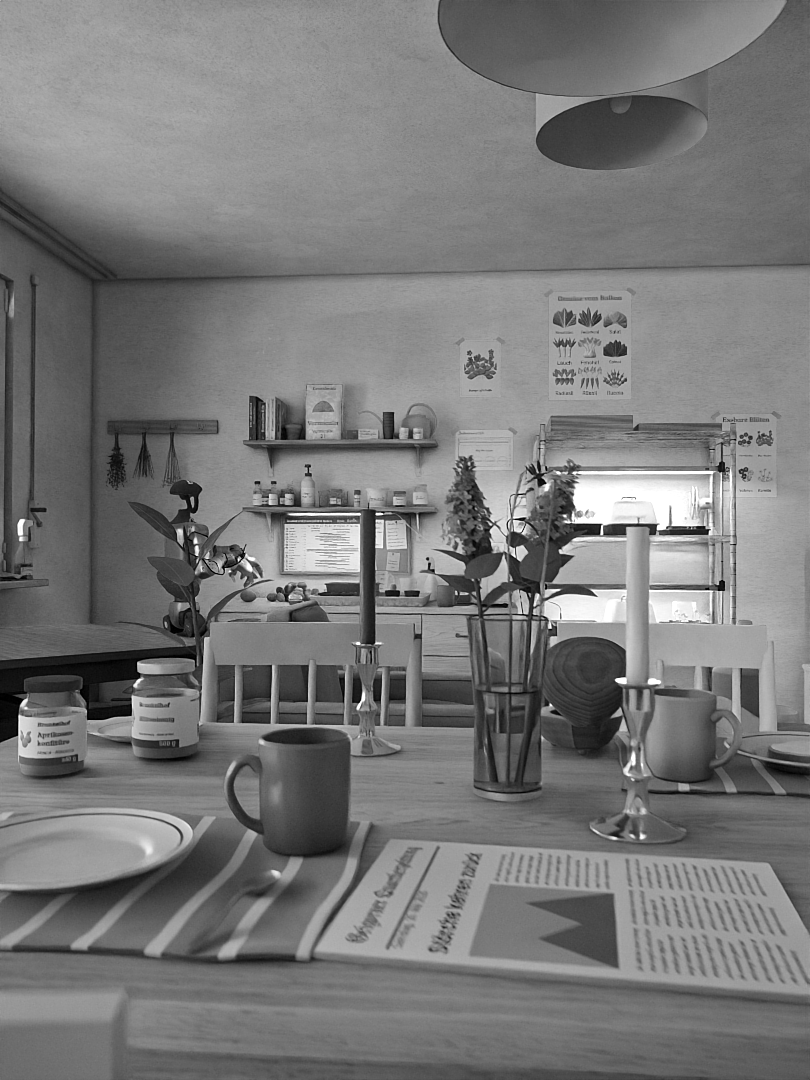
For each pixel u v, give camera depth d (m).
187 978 0.570
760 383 4.699
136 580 4.967
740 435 4.704
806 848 0.823
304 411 4.900
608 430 4.338
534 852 0.793
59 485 4.622
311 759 0.783
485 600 1.049
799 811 0.939
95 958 0.597
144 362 4.979
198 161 3.459
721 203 3.858
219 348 4.944
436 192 3.751
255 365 4.926
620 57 1.099
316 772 0.784
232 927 0.642
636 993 0.553
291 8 2.475
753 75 2.816
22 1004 0.277
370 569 1.214
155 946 0.607
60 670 2.326
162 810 0.934
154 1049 0.540
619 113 2.341
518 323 4.809
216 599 4.928
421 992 0.553
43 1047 0.267
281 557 4.886
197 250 4.495
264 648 1.688
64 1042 0.267
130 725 1.344
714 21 1.029
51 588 4.541
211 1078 0.578
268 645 1.689
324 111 3.059
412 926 0.637
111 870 0.737
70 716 1.068
